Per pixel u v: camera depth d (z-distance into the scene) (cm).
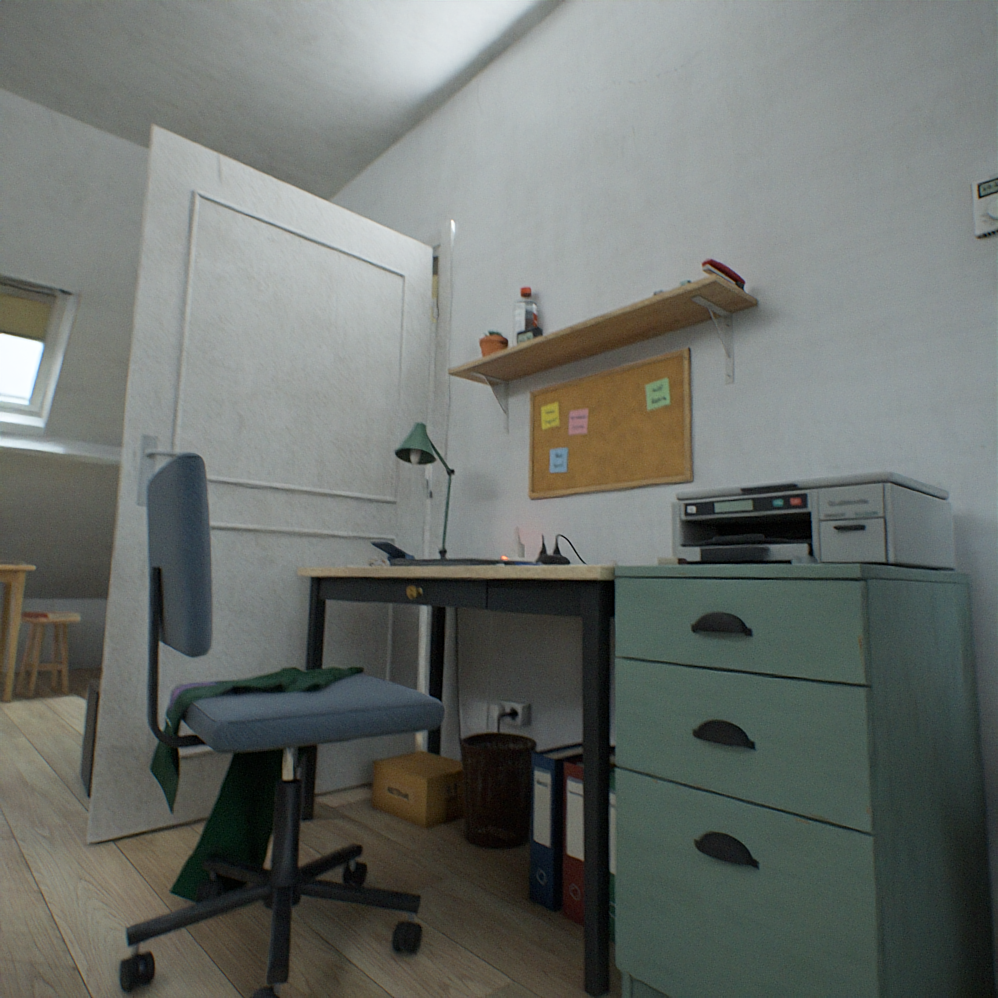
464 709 234.9
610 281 204.3
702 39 187.9
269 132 303.4
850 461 147.5
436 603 160.7
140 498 189.9
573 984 119.4
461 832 191.1
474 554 239.1
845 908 88.4
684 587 110.8
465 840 185.2
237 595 207.0
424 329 265.3
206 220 209.3
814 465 153.2
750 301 165.1
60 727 312.2
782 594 98.6
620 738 117.3
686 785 108.0
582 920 140.0
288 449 222.2
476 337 250.6
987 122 134.5
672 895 107.0
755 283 168.6
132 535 188.3
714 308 168.6
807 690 94.7
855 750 89.3
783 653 97.7
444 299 266.1
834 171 156.5
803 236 160.5
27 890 150.7
